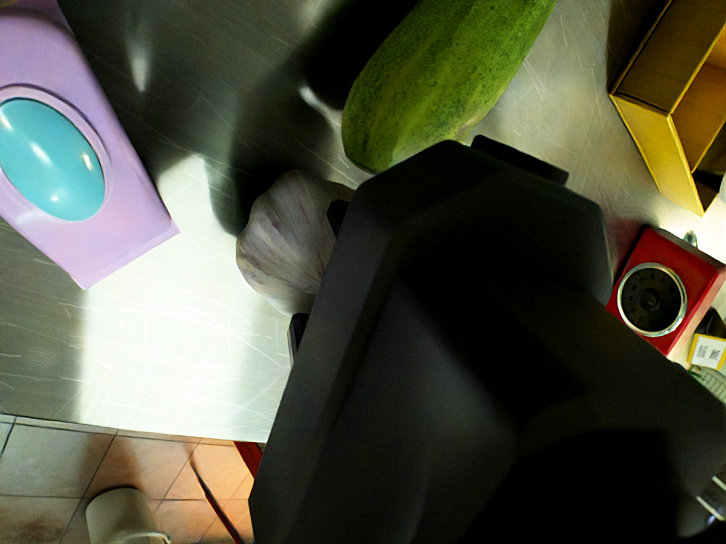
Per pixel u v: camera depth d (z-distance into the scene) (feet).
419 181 0.292
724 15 0.777
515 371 0.189
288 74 0.559
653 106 0.844
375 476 0.249
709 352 2.698
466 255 0.277
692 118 1.035
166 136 0.520
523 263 0.292
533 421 0.169
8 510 4.247
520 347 0.201
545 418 0.170
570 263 0.304
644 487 0.191
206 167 0.567
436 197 0.269
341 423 0.297
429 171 0.297
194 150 0.547
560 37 0.762
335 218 0.496
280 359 0.810
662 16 0.863
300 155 0.629
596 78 0.871
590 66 0.843
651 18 0.867
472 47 0.506
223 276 0.663
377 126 0.522
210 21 0.477
